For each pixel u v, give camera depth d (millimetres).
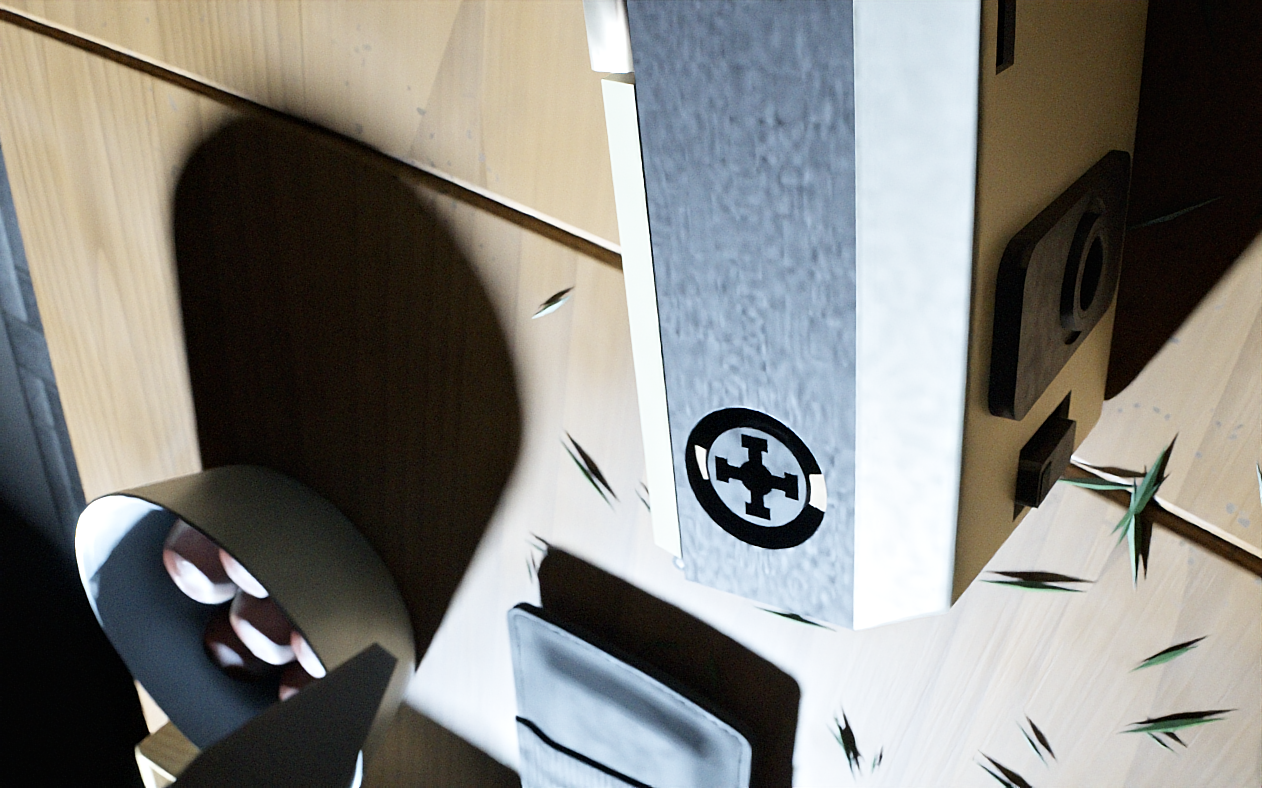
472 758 379
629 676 296
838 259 139
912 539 158
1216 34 150
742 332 153
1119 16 143
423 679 366
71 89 288
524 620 306
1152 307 180
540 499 287
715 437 172
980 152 122
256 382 321
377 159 250
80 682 2822
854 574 168
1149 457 195
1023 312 137
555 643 305
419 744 392
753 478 171
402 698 359
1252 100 153
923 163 126
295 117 255
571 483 278
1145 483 197
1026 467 165
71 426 394
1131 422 193
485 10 212
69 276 340
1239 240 166
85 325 351
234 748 51
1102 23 139
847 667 265
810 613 177
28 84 296
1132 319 183
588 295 241
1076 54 135
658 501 182
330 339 293
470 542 312
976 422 146
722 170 140
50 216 327
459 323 266
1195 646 211
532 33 210
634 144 145
